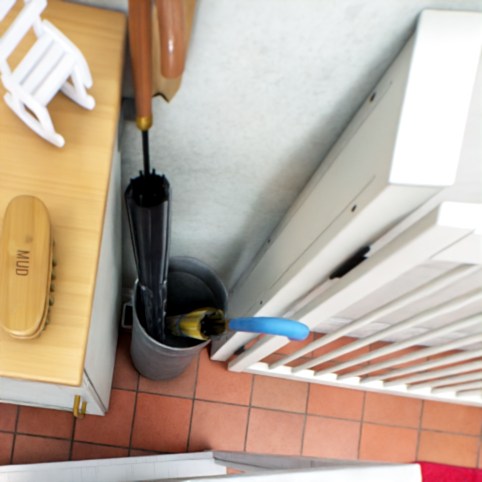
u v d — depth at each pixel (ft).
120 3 1.331
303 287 2.046
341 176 1.616
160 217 1.830
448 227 1.289
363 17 1.303
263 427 3.887
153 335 2.991
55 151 1.321
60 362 1.296
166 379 3.755
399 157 1.257
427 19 1.272
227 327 1.992
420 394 3.578
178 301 3.249
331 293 1.878
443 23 1.272
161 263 2.159
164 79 1.452
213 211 2.288
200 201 2.213
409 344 2.397
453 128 1.263
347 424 3.908
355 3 1.271
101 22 1.338
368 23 1.317
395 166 1.256
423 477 3.878
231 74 1.497
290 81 1.501
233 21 1.338
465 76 1.269
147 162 1.646
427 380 3.940
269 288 2.302
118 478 3.348
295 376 3.574
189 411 3.876
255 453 2.507
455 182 1.909
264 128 1.700
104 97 1.331
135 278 3.347
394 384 3.415
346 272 1.769
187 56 1.454
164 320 2.843
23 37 1.331
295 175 1.939
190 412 3.877
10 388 2.448
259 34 1.366
